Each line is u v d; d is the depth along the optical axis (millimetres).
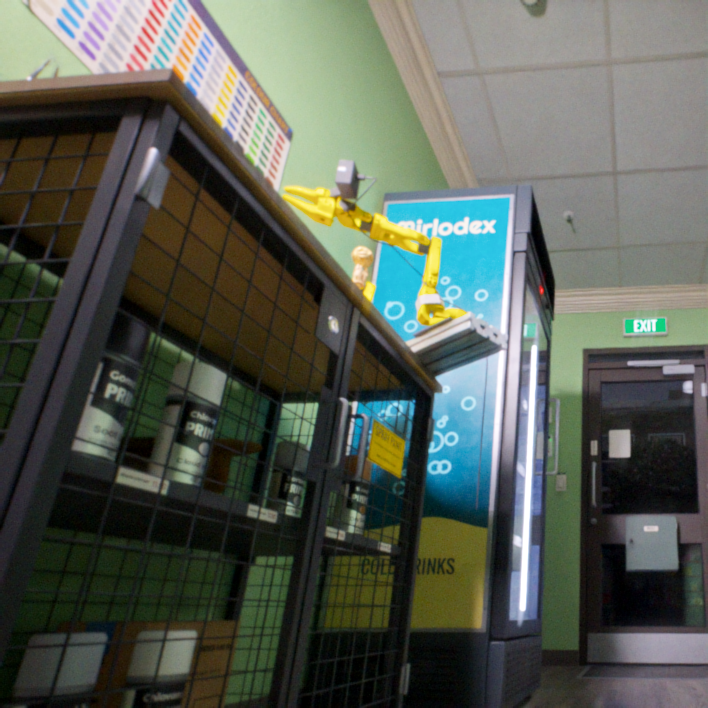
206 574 1190
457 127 2638
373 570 1597
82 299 516
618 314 3996
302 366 1245
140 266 889
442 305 1239
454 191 2025
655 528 3384
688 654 3251
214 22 1241
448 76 2393
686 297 3928
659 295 3942
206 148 648
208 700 915
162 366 1089
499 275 1890
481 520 1619
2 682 805
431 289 1222
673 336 3903
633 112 2561
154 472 698
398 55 2192
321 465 848
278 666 775
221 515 734
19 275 815
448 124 2591
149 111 589
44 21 879
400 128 2246
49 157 590
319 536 858
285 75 1498
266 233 773
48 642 564
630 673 2814
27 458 465
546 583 3425
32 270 856
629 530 3394
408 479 1289
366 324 1029
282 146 1477
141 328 645
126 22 1023
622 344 3915
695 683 2438
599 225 3303
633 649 3284
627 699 1964
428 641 1522
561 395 3826
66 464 482
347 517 1140
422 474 1293
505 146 2749
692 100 2500
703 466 3609
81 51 938
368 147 1967
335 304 924
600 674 2762
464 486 1657
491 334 1177
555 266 3695
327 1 1715
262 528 844
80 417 494
